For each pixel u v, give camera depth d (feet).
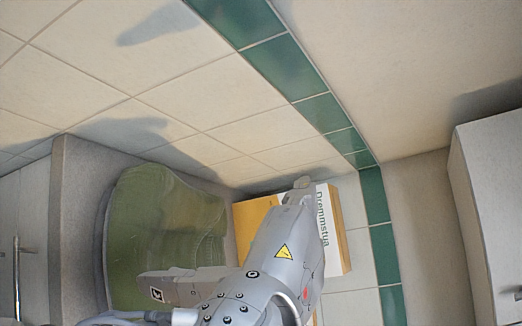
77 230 1.530
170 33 1.054
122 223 1.522
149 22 0.992
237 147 2.073
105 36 1.017
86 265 1.520
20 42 0.957
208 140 1.921
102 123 1.571
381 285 2.625
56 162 1.581
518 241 1.425
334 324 2.710
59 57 1.069
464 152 1.655
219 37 1.105
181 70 1.257
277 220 0.820
